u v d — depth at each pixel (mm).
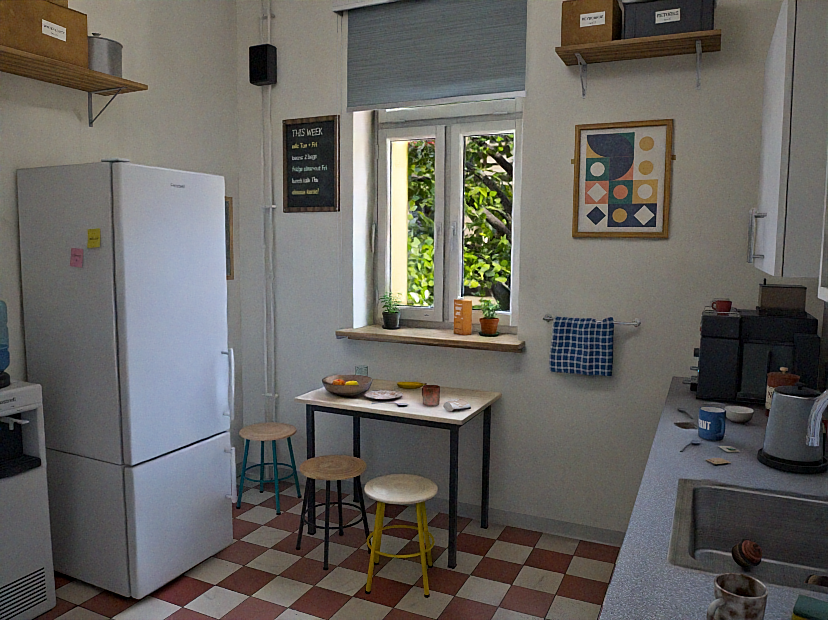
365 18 3557
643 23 2773
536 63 3209
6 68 2614
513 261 3578
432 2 3382
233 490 3071
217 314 2989
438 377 3601
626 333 3143
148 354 2627
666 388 3085
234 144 4022
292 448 4086
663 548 1313
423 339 3464
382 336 3571
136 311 2560
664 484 1669
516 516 3472
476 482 3560
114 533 2660
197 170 3745
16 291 2785
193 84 3675
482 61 3290
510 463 3464
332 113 3738
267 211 4000
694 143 2933
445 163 3721
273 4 3845
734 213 2889
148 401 2639
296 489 3844
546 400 3347
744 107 2831
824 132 1542
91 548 2735
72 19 2657
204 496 2968
